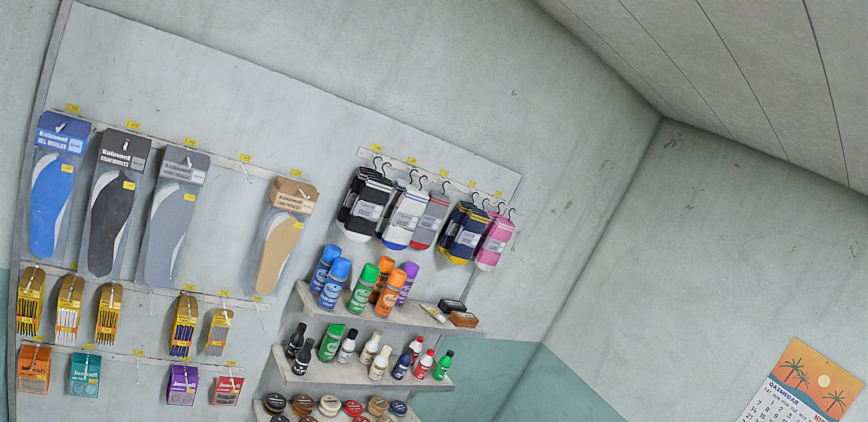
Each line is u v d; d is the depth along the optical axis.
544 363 2.204
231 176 1.146
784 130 1.198
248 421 1.534
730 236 1.609
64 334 0.984
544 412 2.131
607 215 2.050
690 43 1.039
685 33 1.000
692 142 1.808
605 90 1.694
